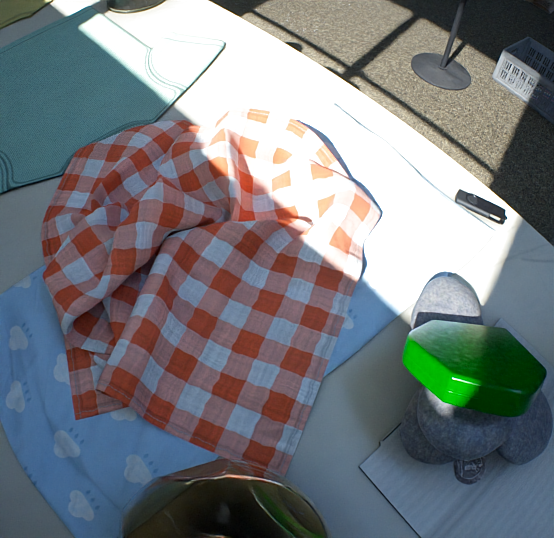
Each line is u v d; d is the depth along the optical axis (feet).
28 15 2.056
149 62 1.746
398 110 5.267
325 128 1.555
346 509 0.960
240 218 1.308
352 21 6.383
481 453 0.832
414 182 1.438
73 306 1.029
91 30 1.912
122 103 1.608
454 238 1.331
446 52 5.465
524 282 1.269
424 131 5.092
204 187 1.368
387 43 6.083
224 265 1.227
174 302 1.143
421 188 1.426
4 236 1.318
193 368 1.095
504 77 5.601
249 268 1.250
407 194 1.412
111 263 1.062
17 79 1.726
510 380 0.796
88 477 0.973
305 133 1.411
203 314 1.172
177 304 1.152
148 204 1.120
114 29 1.898
